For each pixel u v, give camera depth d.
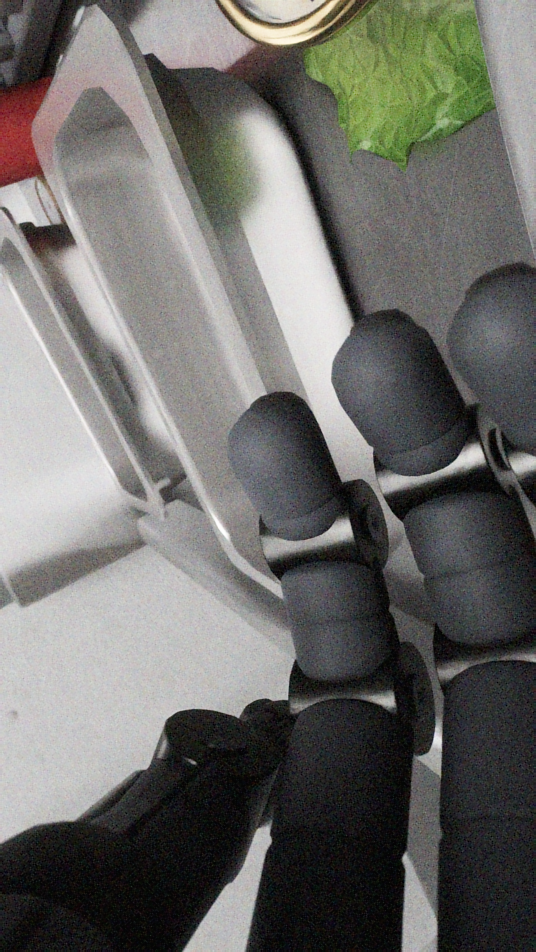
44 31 0.430
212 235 0.242
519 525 0.078
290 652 0.465
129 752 0.886
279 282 0.270
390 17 0.211
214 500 0.418
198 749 0.081
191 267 0.384
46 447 0.754
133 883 0.056
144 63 0.224
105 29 0.226
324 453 0.080
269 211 0.264
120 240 0.372
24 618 0.813
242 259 0.257
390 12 0.210
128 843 0.060
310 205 0.278
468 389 0.266
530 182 0.132
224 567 0.578
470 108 0.203
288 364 0.271
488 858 0.062
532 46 0.120
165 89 0.241
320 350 0.283
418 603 0.396
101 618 0.849
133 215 0.371
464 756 0.069
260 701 0.105
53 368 0.661
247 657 0.935
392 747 0.076
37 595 0.771
